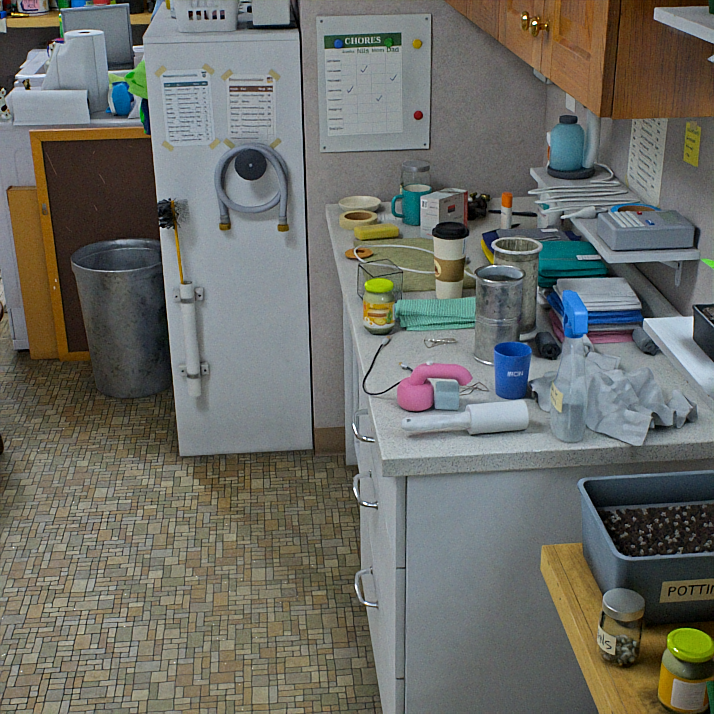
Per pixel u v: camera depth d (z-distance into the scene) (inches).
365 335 92.69
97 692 102.99
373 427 79.10
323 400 139.94
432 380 84.69
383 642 90.98
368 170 128.37
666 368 86.19
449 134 127.52
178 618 112.82
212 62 123.36
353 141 126.51
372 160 127.94
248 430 142.47
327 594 116.20
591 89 67.19
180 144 126.71
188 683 103.97
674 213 86.45
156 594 116.52
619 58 64.47
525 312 90.41
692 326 64.52
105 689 103.35
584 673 63.22
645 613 63.89
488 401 81.36
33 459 142.82
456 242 96.90
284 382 140.17
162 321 156.23
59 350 169.44
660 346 63.07
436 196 113.50
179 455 143.36
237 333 136.86
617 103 65.54
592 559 68.24
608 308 89.79
